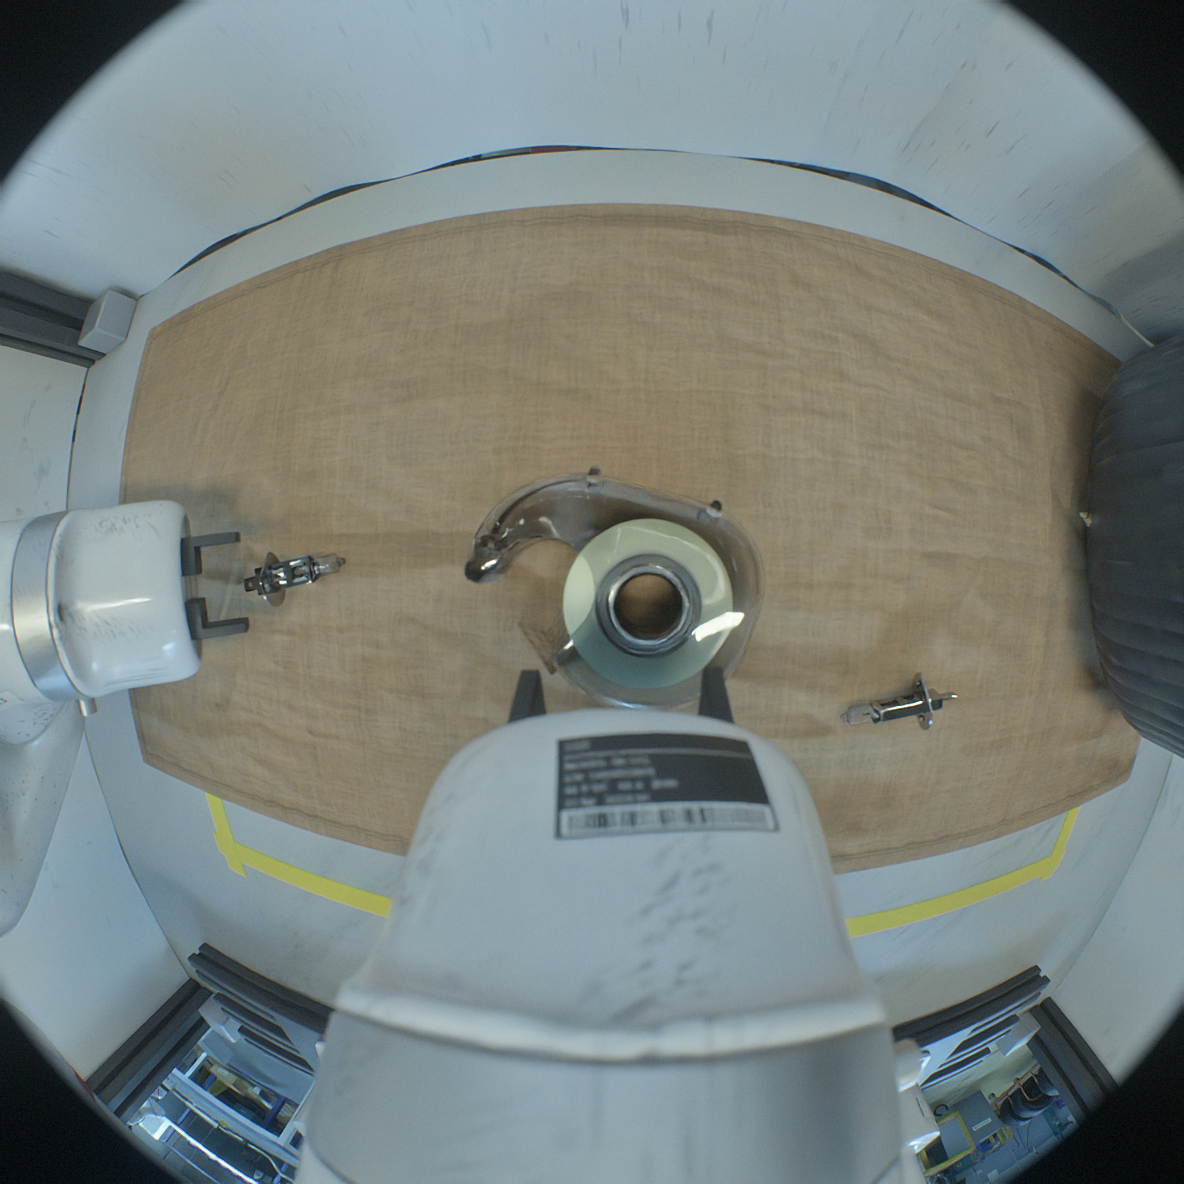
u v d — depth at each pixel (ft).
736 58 0.283
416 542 0.576
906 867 0.572
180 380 0.589
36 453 0.508
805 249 0.507
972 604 0.531
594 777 0.200
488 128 0.463
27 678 0.230
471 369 0.555
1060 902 0.552
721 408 0.539
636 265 0.528
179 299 0.581
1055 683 0.525
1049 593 0.514
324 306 0.558
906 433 0.521
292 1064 0.649
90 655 0.315
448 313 0.550
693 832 0.175
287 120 0.324
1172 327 0.292
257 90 0.229
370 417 0.569
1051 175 0.225
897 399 0.518
